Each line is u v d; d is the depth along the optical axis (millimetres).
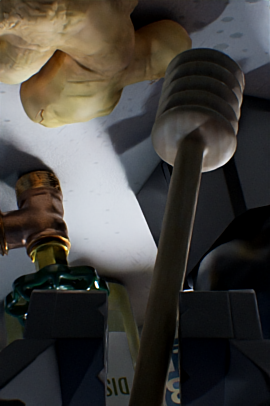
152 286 188
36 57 409
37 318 169
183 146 215
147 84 487
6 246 505
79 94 432
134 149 527
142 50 439
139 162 538
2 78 420
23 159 515
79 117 445
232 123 220
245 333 165
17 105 480
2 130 493
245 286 456
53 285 465
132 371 583
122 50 417
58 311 171
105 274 625
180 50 438
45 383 164
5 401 148
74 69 422
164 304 183
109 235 590
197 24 459
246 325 167
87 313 171
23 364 157
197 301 174
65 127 501
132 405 169
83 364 168
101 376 171
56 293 176
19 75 418
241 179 473
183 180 207
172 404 651
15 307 481
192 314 170
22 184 521
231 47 478
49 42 402
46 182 519
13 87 469
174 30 440
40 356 160
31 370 159
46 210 509
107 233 588
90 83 427
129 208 571
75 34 401
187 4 449
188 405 172
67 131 504
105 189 551
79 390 171
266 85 507
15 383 155
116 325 602
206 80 221
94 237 588
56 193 519
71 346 165
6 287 613
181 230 197
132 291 650
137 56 436
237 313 170
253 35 475
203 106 217
